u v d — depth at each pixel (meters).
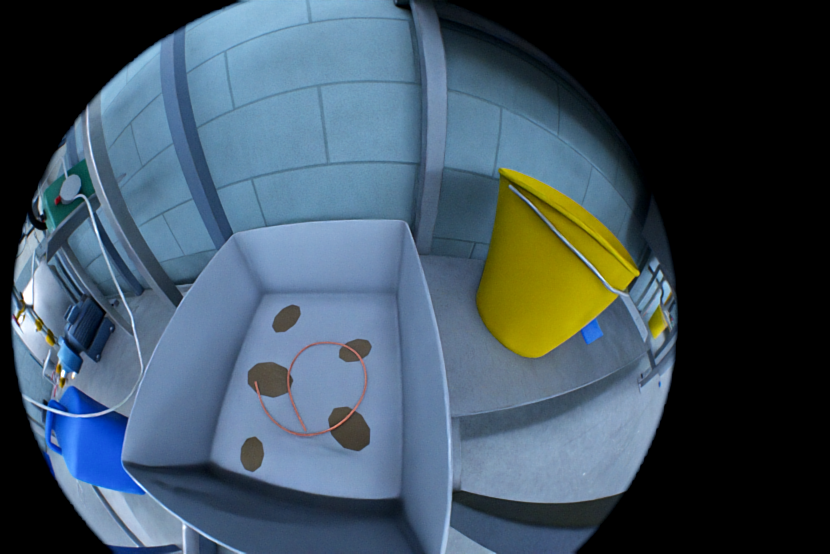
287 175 0.399
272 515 0.139
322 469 0.222
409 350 0.255
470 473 0.297
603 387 0.275
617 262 0.062
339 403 0.283
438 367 0.140
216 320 0.284
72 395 0.105
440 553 0.051
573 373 0.221
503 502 0.091
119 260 0.455
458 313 0.349
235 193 0.430
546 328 0.198
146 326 0.514
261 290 0.428
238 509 0.128
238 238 0.323
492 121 0.214
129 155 0.234
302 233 0.314
